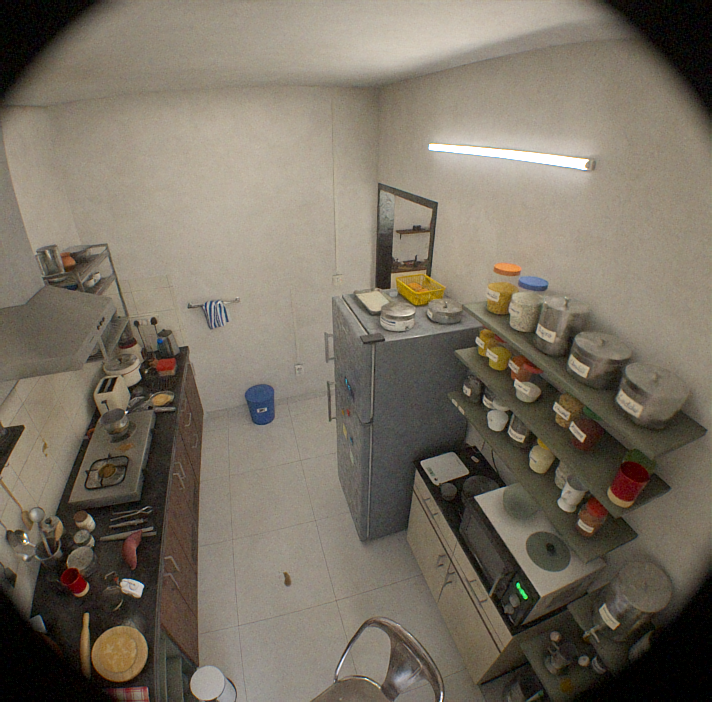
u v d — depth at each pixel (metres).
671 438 0.877
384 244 3.197
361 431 1.945
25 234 1.448
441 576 1.934
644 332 1.064
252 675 1.787
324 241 3.115
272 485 2.936
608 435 1.226
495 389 1.471
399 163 2.550
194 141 2.486
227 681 1.618
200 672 1.578
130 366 2.611
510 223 1.586
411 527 2.306
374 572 2.323
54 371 1.395
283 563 2.376
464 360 1.662
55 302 1.548
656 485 1.027
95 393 2.307
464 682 1.744
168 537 1.814
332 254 3.191
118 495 1.744
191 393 3.135
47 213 2.094
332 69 1.866
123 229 2.622
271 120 2.563
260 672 1.803
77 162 2.317
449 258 2.122
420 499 2.086
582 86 1.096
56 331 1.415
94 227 2.552
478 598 1.550
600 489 1.033
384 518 2.389
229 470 3.065
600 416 0.991
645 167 0.963
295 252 3.090
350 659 1.873
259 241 2.963
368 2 0.854
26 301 1.418
